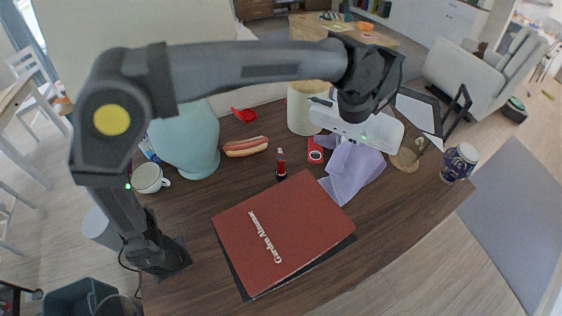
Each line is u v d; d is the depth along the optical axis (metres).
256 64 0.182
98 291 0.710
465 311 0.759
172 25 0.208
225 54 0.167
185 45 0.169
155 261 0.309
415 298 0.854
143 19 0.183
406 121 0.692
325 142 0.602
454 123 0.876
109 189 0.190
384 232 0.449
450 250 0.990
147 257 0.283
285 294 0.374
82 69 0.187
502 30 1.919
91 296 0.819
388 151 0.396
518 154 1.429
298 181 0.470
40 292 0.739
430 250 1.007
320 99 0.397
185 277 0.391
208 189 0.532
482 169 1.341
